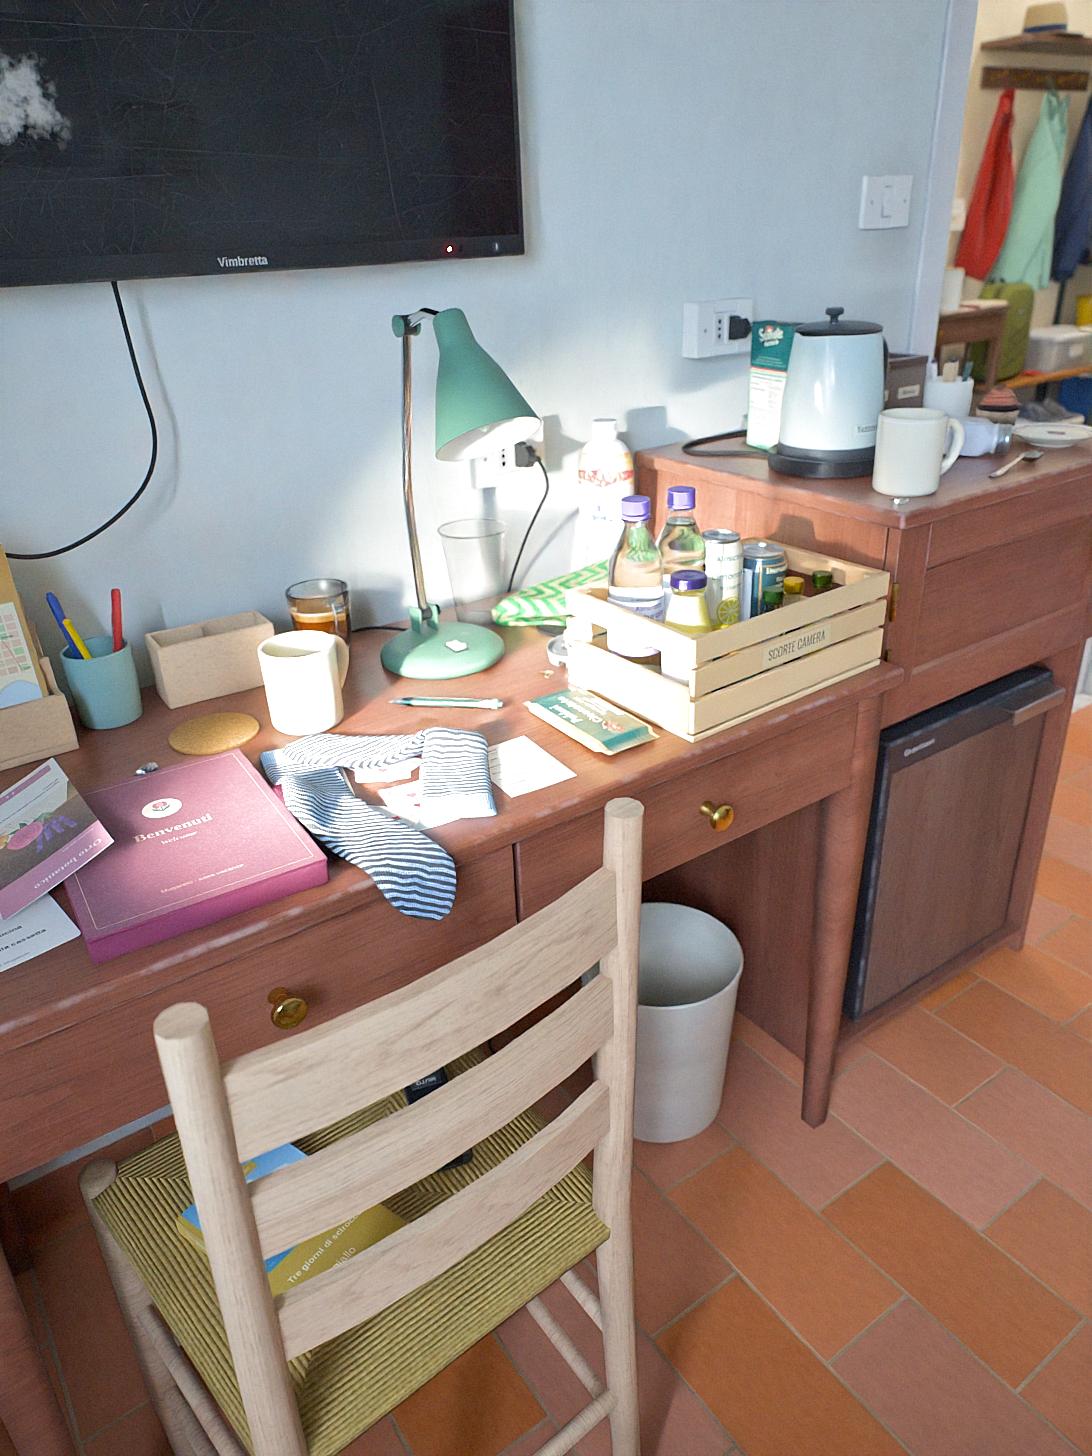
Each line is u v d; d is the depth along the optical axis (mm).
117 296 1076
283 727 1122
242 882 837
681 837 1121
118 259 1044
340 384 1292
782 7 1478
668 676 1113
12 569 1150
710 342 1572
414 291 1307
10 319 1068
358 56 1109
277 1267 870
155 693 1241
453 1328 836
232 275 1176
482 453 1131
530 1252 893
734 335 1576
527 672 1259
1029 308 4756
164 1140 1017
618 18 1340
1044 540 1442
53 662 1209
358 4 1091
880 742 1439
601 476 1471
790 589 1189
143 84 1005
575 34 1314
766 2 1460
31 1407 884
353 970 918
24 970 786
